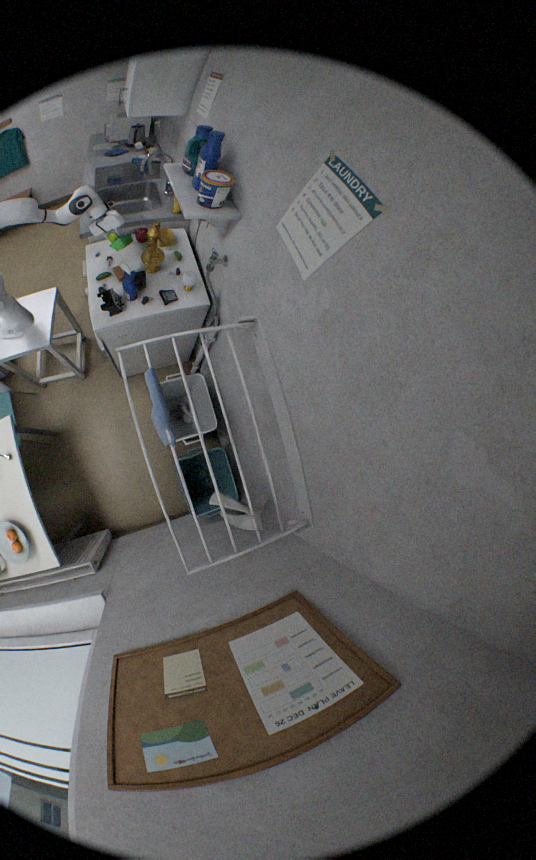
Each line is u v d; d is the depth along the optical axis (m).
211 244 0.811
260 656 0.439
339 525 0.682
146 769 0.149
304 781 0.107
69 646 0.659
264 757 0.176
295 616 0.541
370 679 0.274
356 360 0.441
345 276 0.361
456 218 0.095
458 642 0.230
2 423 0.818
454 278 0.167
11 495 0.848
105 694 0.355
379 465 0.472
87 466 1.615
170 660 0.473
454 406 0.262
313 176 0.243
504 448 0.185
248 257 0.629
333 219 0.292
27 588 0.915
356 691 0.261
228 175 0.386
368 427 0.474
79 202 0.415
